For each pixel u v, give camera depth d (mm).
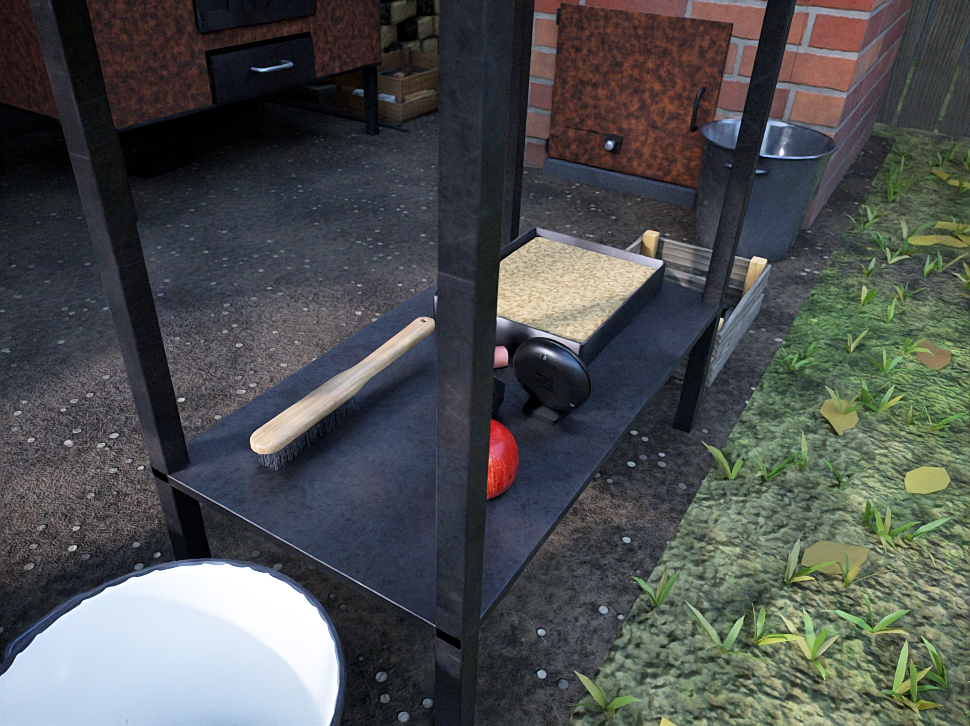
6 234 1600
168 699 652
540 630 803
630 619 819
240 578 608
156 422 646
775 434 1104
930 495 1004
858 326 1386
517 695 739
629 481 1007
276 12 1795
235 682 663
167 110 1642
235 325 1315
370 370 768
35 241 1575
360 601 827
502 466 637
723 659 781
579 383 725
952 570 894
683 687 752
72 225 1651
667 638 800
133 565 859
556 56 1892
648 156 1881
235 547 887
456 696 580
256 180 1925
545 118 1997
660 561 890
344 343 875
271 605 610
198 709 670
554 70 1924
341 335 1298
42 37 487
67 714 577
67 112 509
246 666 652
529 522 642
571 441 737
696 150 1811
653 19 1730
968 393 1212
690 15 1695
